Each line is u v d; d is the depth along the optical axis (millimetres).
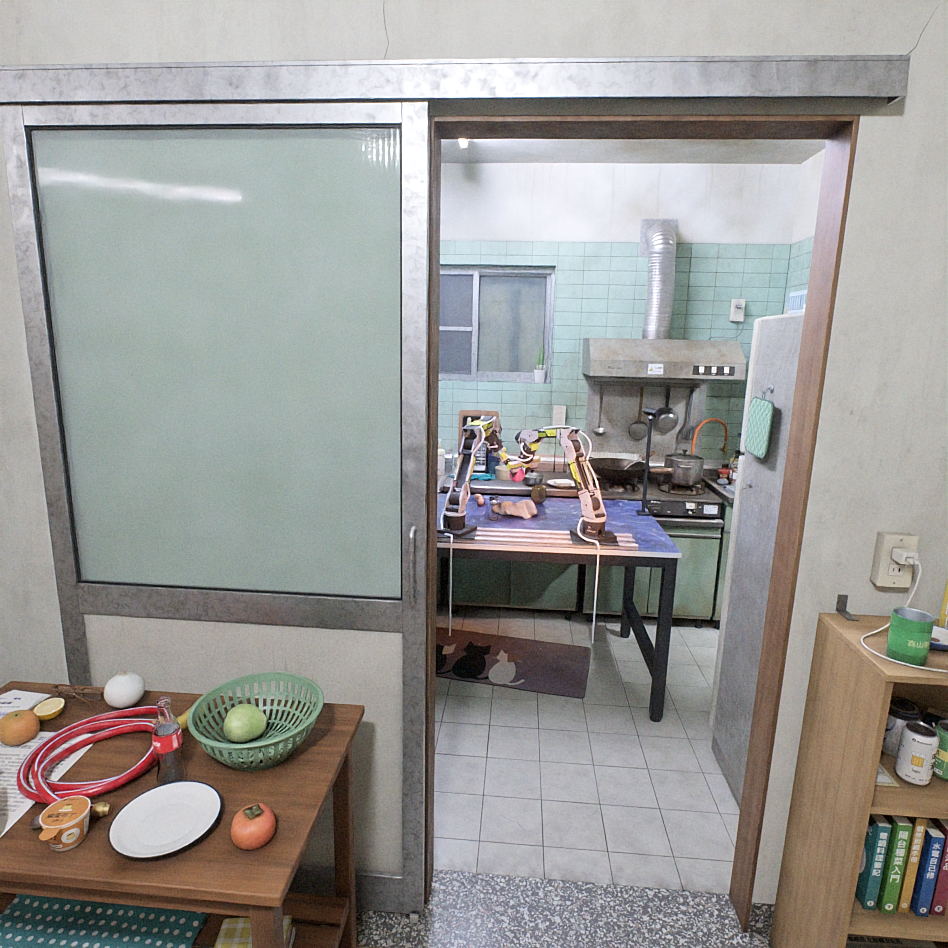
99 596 1564
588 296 3625
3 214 1434
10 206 1381
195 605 1547
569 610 3523
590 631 3428
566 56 1274
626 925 1681
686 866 1878
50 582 1621
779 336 1898
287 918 1372
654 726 2576
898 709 1380
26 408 1527
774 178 3419
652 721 2610
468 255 3632
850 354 1347
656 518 3324
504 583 3500
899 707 1388
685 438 3712
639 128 1331
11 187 1372
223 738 1312
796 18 1227
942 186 1266
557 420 3751
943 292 1307
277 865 997
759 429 1948
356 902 1693
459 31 1280
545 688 2837
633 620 3066
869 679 1232
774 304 3551
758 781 1606
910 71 1229
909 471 1387
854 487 1404
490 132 1378
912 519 1408
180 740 1168
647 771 2300
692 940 1642
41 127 1348
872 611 1460
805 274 3284
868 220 1291
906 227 1287
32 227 1386
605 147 3196
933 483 1389
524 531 2620
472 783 2215
